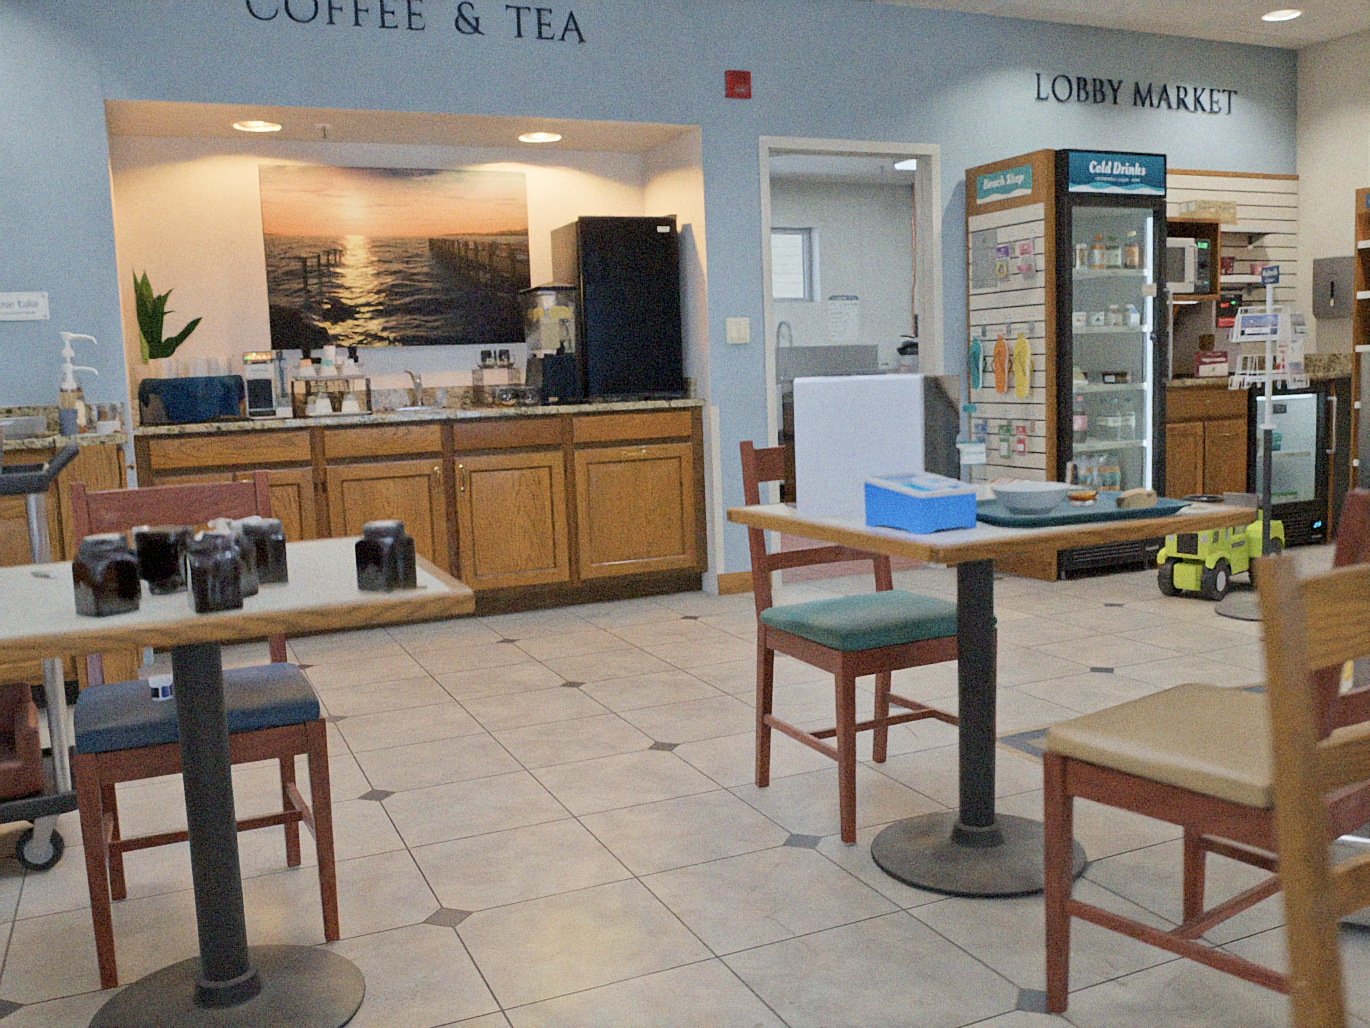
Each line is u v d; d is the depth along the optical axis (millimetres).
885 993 2052
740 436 5688
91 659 2432
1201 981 2043
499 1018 2017
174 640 1611
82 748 2084
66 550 3997
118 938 2356
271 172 5362
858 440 2432
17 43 4349
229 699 2240
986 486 2929
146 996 2072
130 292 5211
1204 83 6648
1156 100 6520
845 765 2663
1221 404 6086
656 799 3030
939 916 2330
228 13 4627
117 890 2522
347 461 5059
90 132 4474
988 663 2521
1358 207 6263
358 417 5023
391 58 4889
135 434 4684
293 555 2199
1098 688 3876
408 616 1731
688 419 5651
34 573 2052
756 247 5631
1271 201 6909
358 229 5538
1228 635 4520
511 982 2137
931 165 5969
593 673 4324
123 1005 2050
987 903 2377
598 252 5506
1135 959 2129
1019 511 2303
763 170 5595
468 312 5780
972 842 2549
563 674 4326
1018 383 5688
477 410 5225
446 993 2106
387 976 2173
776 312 9729
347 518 5069
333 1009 2020
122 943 2334
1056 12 6014
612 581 5593
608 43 5251
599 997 2075
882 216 10046
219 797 1982
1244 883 2413
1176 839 2649
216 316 5362
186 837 2365
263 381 5156
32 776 2713
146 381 4931
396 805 3053
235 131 5163
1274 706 1061
